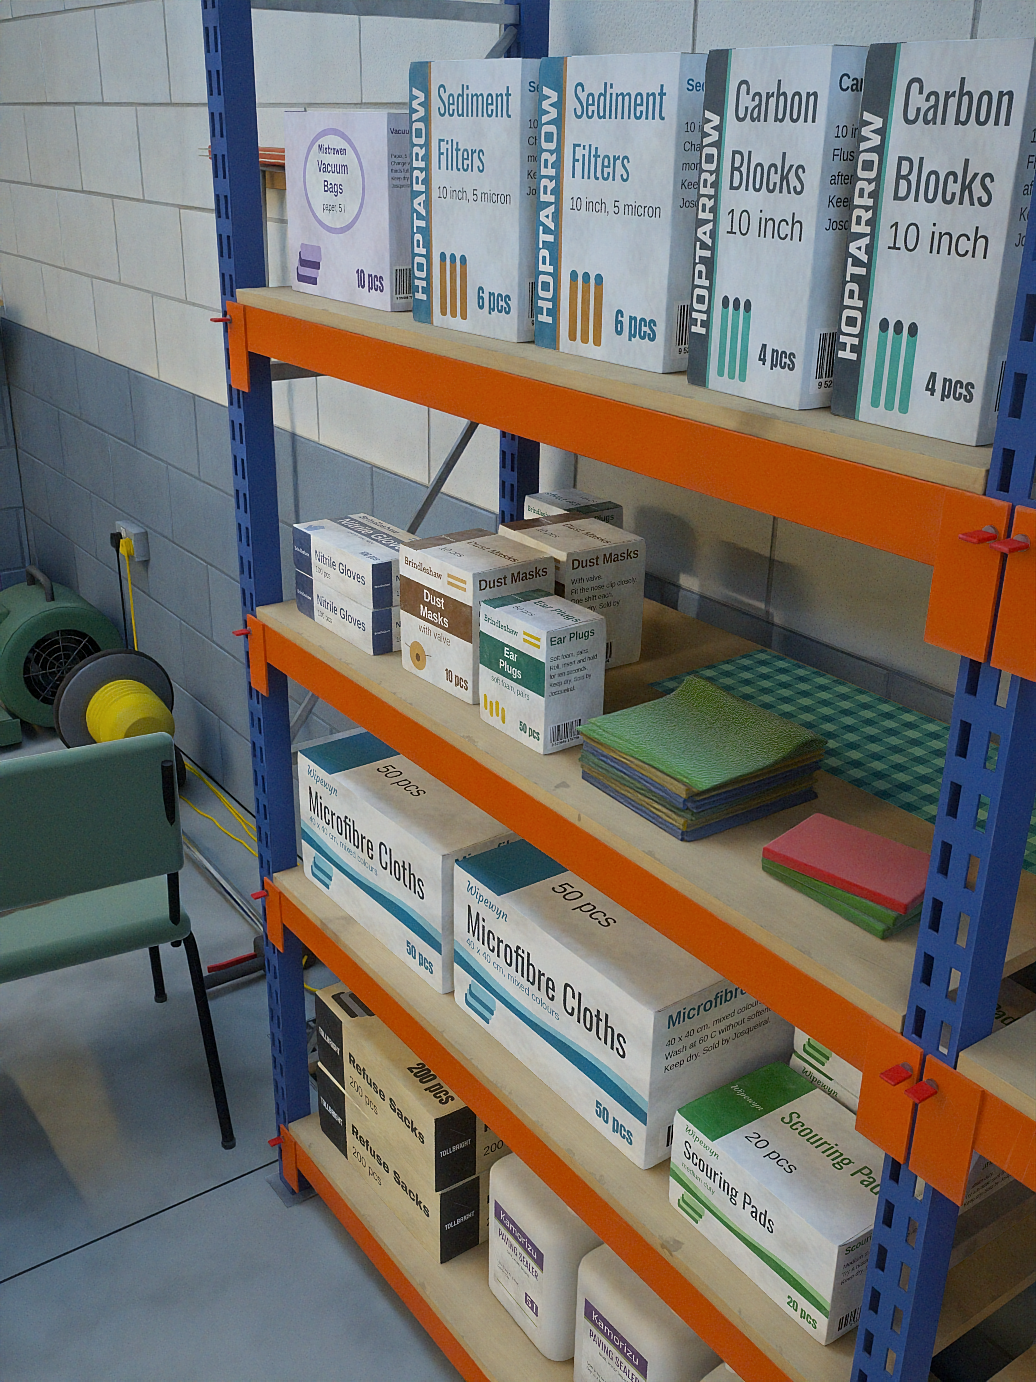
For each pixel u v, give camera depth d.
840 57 1.009
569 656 1.517
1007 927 1.049
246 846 3.587
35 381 4.523
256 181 1.794
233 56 1.724
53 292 4.179
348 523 1.944
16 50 3.985
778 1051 1.650
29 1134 2.576
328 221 1.694
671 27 1.851
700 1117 1.464
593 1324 1.790
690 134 1.186
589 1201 1.579
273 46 2.749
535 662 1.514
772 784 1.401
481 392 1.403
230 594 3.548
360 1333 2.166
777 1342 1.352
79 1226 2.366
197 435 3.509
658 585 2.129
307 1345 2.144
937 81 0.951
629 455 1.232
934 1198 1.128
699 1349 1.701
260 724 2.129
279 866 2.180
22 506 4.958
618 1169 1.572
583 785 1.478
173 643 3.980
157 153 3.326
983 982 1.056
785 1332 1.364
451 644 1.676
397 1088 2.056
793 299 1.084
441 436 2.548
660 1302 1.727
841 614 1.829
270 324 1.761
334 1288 2.249
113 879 2.280
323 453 2.954
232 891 3.272
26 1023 2.889
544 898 1.700
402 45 2.378
